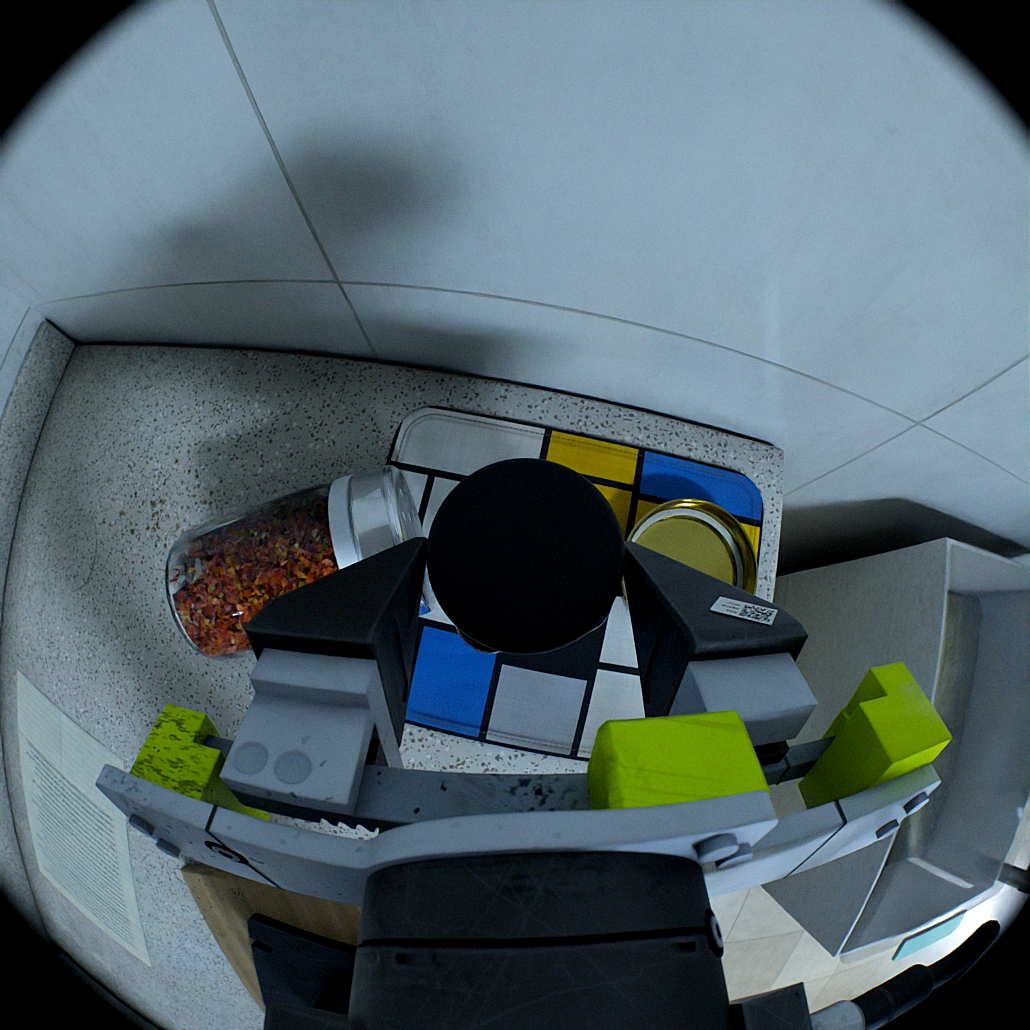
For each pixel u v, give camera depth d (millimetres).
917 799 53
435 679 221
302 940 166
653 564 117
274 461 247
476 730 216
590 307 183
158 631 225
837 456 245
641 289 164
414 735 217
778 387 199
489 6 62
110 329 255
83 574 232
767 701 69
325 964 163
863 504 301
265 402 256
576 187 122
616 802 51
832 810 55
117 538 237
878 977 689
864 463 241
